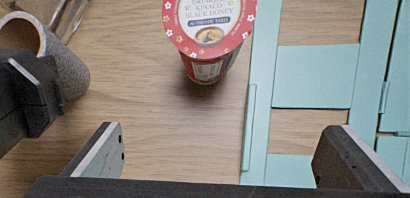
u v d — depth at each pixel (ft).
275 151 1.080
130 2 1.107
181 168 1.136
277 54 1.030
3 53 0.625
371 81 0.997
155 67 1.115
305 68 1.022
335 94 1.016
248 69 1.068
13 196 1.250
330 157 0.354
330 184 0.349
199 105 1.104
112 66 1.139
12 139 0.631
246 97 1.078
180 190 0.217
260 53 1.038
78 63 1.047
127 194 0.217
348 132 0.359
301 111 1.055
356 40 1.012
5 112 0.603
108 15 1.123
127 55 1.126
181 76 1.104
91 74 1.153
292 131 1.066
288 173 1.061
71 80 1.028
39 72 0.639
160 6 1.093
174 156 1.135
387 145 1.008
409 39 0.973
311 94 1.026
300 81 1.028
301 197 0.203
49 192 0.224
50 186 0.230
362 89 1.003
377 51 0.987
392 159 1.009
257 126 1.061
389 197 0.198
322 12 1.019
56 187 0.228
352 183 0.298
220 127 1.101
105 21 1.127
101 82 1.150
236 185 0.217
